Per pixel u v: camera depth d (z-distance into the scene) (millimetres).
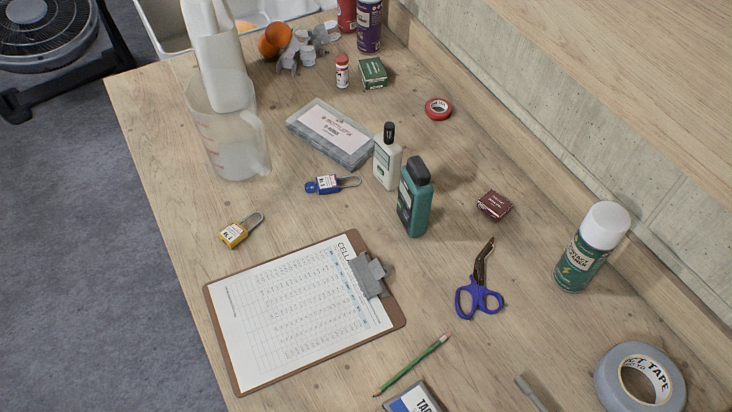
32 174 2296
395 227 1063
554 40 917
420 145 1197
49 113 2520
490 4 1032
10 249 2069
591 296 975
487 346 917
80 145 2399
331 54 1387
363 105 1273
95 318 1901
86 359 1811
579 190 1012
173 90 1299
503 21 1051
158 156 1171
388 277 995
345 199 1104
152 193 1109
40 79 2663
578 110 962
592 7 819
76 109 2537
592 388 875
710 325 856
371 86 1300
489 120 1192
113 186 2260
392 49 1402
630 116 835
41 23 2259
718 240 805
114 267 2026
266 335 921
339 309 951
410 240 1045
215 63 1127
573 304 965
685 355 910
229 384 874
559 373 890
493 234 1055
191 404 1725
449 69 1259
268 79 1326
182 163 1159
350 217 1077
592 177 997
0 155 2359
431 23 1290
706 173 754
